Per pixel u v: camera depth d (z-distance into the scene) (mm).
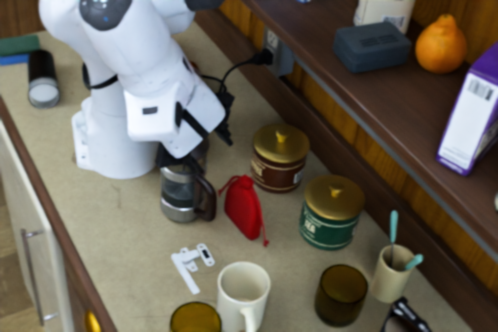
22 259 1961
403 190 1224
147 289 1132
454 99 920
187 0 830
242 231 1231
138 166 1310
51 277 1492
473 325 1119
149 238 1212
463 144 784
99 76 1173
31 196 1406
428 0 1030
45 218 1359
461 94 754
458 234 1122
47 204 1247
